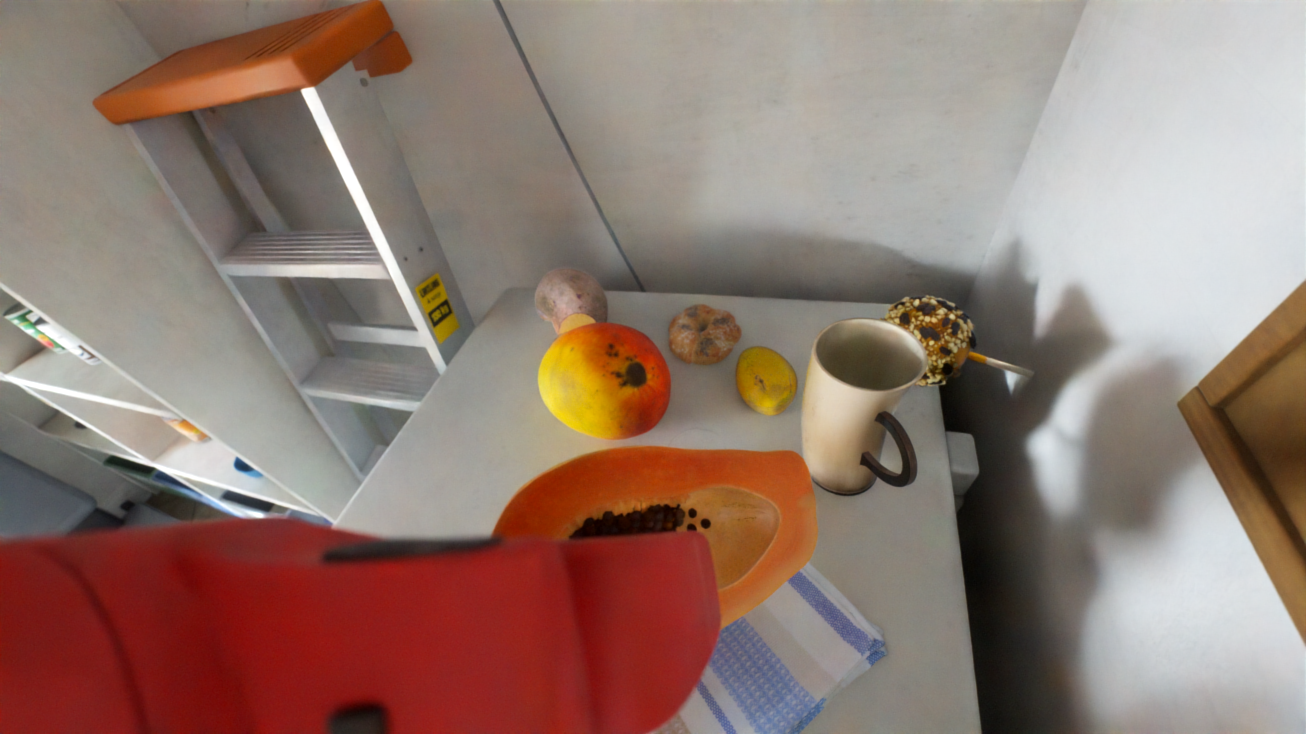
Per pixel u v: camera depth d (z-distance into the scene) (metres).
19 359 0.977
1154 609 0.248
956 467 0.425
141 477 1.585
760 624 0.339
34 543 0.070
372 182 0.544
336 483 1.040
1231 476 0.197
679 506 0.261
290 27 0.528
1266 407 0.190
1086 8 0.373
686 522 0.293
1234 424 0.204
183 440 1.263
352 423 0.981
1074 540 0.328
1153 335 0.272
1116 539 0.285
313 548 0.089
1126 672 0.262
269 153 0.758
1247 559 0.199
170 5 0.603
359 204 0.546
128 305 0.670
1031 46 0.405
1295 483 0.175
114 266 0.650
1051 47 0.401
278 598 0.074
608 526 0.247
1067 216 0.381
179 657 0.066
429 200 0.742
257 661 0.071
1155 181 0.281
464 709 0.071
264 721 0.069
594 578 0.120
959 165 0.495
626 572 0.122
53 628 0.058
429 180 0.712
